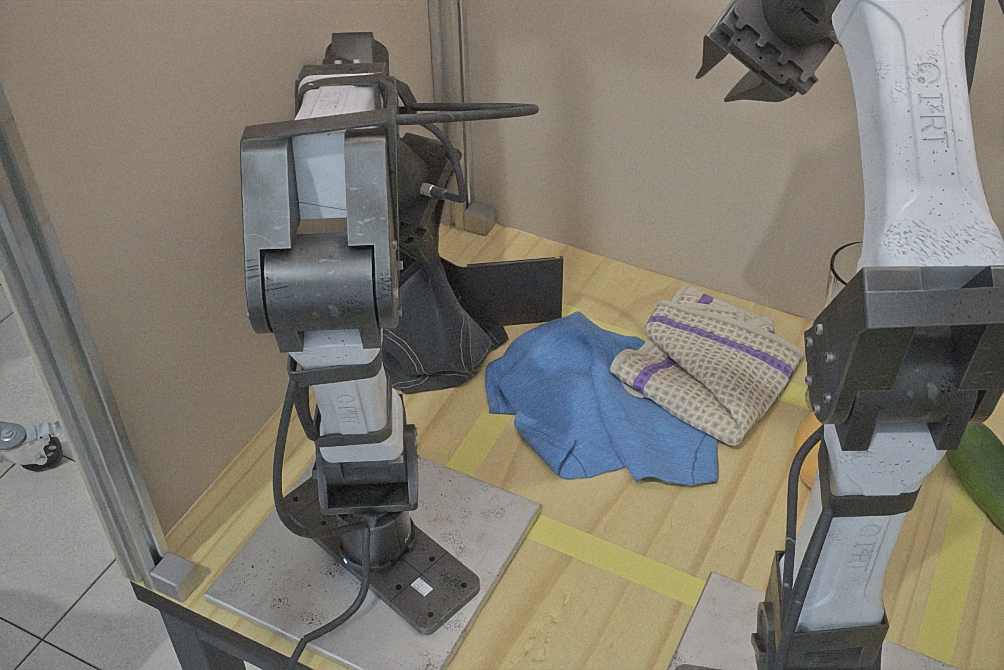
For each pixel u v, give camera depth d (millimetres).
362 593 958
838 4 654
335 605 985
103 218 848
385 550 984
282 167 703
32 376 2447
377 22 1111
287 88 1009
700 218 1237
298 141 727
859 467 670
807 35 789
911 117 601
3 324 2567
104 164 831
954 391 625
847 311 598
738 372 1156
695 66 1123
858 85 648
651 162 1221
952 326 625
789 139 1126
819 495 740
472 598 988
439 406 1169
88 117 803
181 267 951
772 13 796
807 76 815
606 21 1137
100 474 920
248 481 1101
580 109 1220
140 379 948
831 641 784
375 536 967
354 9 1067
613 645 967
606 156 1244
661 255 1296
